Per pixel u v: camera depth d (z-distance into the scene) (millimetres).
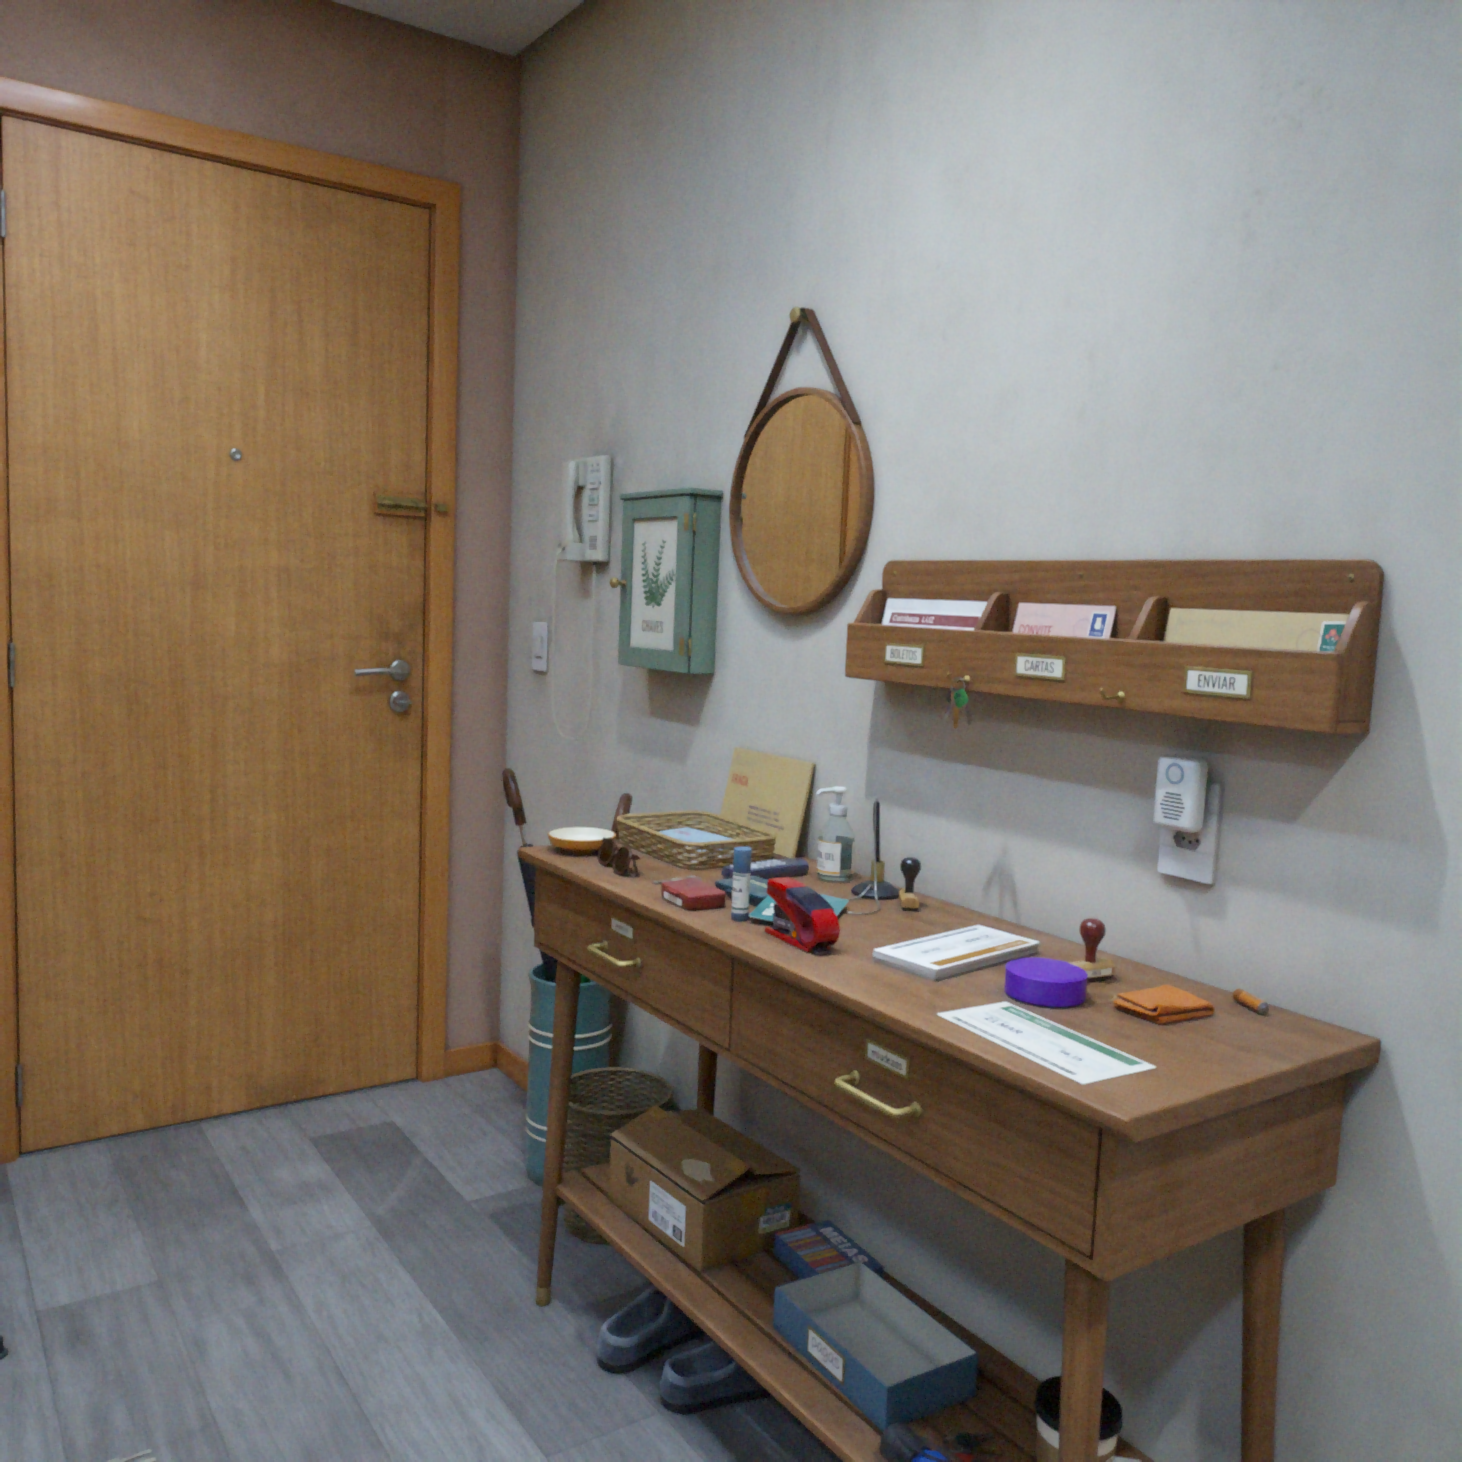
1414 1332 1289
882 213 1923
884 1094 1363
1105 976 1473
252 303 2689
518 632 3059
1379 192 1290
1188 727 1494
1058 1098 1132
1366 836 1318
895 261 1901
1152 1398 1561
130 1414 1829
